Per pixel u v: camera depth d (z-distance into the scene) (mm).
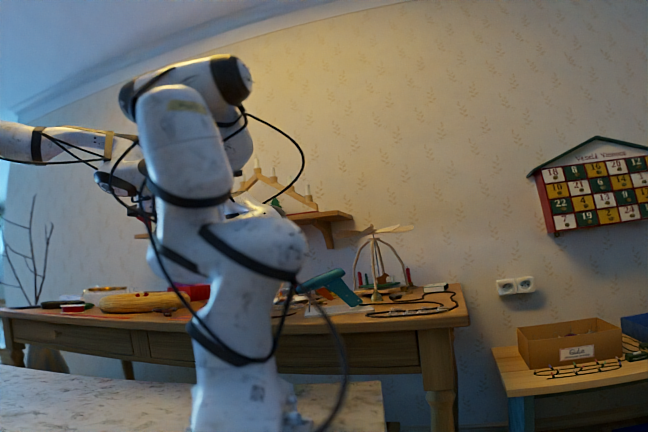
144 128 454
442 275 1318
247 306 464
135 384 686
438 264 1329
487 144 1348
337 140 1538
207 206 491
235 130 660
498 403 1156
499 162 1324
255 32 1797
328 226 1446
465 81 1415
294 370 754
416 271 1349
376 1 1613
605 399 1030
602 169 1097
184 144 453
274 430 374
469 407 1185
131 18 1687
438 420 641
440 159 1395
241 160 693
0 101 2251
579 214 1101
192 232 501
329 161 1532
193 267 485
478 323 1244
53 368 1462
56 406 513
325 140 1555
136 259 1759
